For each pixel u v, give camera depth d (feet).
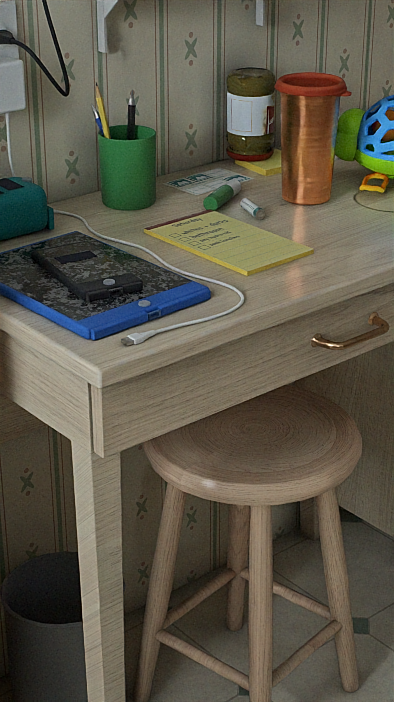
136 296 4.319
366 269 4.663
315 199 5.319
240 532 6.091
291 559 7.099
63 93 4.821
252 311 4.309
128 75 5.422
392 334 4.926
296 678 6.179
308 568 7.020
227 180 5.637
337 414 5.536
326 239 4.955
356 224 5.114
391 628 6.534
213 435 5.365
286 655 6.338
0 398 5.496
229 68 5.789
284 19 5.909
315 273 4.627
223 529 6.937
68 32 5.145
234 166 5.845
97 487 4.246
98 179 5.512
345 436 5.356
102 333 4.095
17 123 5.136
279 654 6.345
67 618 6.036
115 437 4.117
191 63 5.630
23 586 5.827
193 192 5.484
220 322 4.225
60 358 4.067
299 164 5.247
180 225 5.048
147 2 5.354
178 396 4.247
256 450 5.248
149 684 5.963
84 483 4.263
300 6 5.948
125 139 5.368
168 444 5.295
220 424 5.453
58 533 6.108
